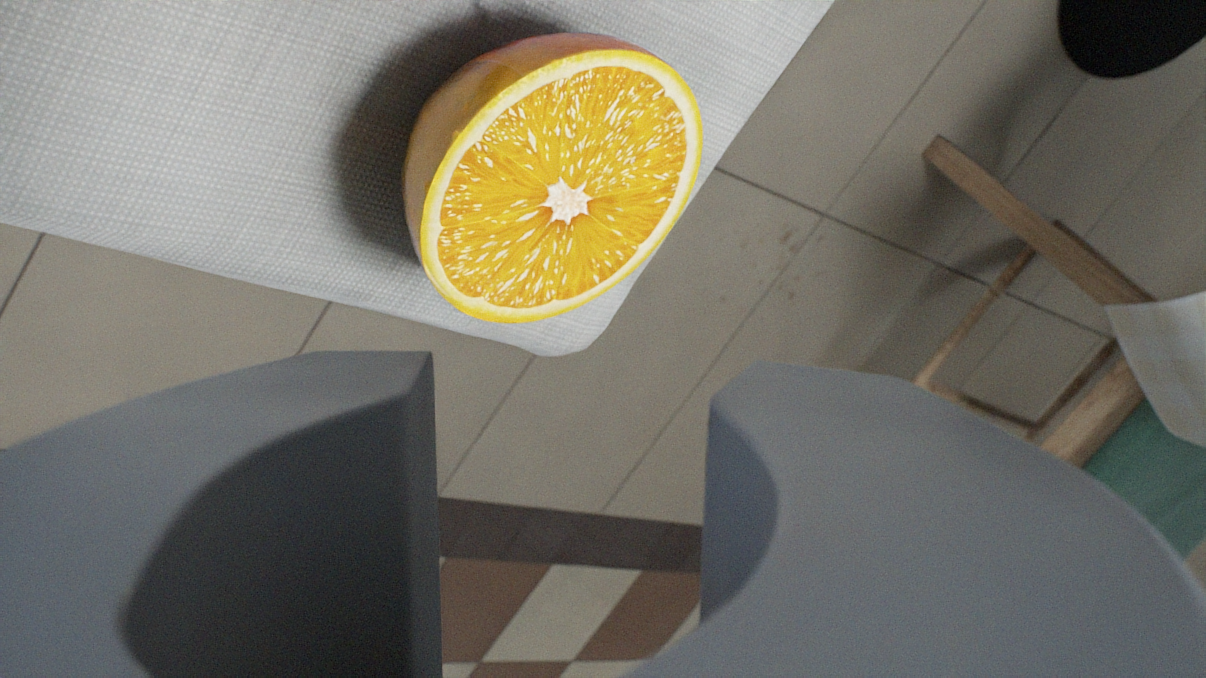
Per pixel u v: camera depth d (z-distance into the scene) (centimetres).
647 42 36.2
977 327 217.3
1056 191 203.8
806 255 179.7
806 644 6.6
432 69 33.0
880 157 174.8
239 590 8.9
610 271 35.0
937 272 200.2
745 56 38.4
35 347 124.2
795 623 6.8
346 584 10.4
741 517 9.8
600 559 200.5
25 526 7.7
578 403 173.5
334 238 34.6
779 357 191.8
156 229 31.6
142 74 29.1
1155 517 168.5
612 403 177.4
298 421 9.7
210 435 9.3
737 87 39.0
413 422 11.6
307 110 31.8
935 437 10.0
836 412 10.7
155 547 7.5
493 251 32.2
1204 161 223.0
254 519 9.1
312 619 10.0
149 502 8.0
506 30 33.5
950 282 204.0
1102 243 222.0
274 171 32.3
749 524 9.6
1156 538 8.0
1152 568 7.5
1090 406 159.3
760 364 12.8
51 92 28.2
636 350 172.9
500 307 33.6
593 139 31.7
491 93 29.4
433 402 13.6
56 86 28.2
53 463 8.6
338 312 141.5
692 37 37.0
